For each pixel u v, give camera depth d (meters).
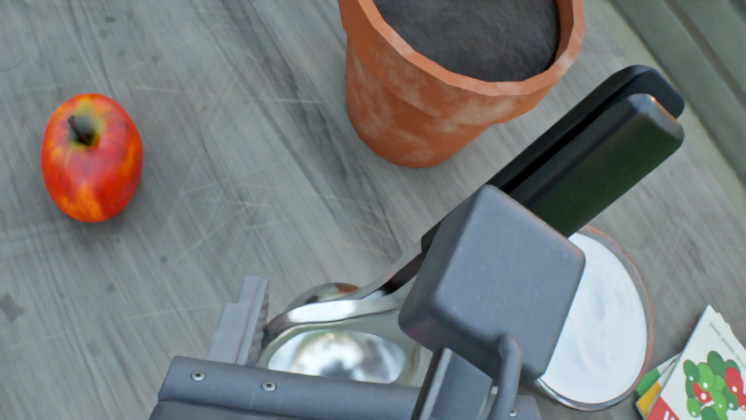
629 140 0.179
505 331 0.104
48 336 0.362
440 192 0.465
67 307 0.371
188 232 0.409
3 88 0.412
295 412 0.173
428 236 0.234
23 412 0.341
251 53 0.471
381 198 0.452
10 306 0.362
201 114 0.443
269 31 0.482
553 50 0.386
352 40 0.366
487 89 0.341
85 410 0.352
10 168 0.393
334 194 0.444
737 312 0.493
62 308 0.370
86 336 0.368
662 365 0.452
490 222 0.109
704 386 0.445
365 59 0.361
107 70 0.437
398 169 0.464
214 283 0.401
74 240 0.388
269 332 0.260
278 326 0.258
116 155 0.357
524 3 0.387
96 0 0.457
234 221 0.419
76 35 0.442
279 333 0.257
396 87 0.357
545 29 0.388
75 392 0.354
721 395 0.445
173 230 0.407
